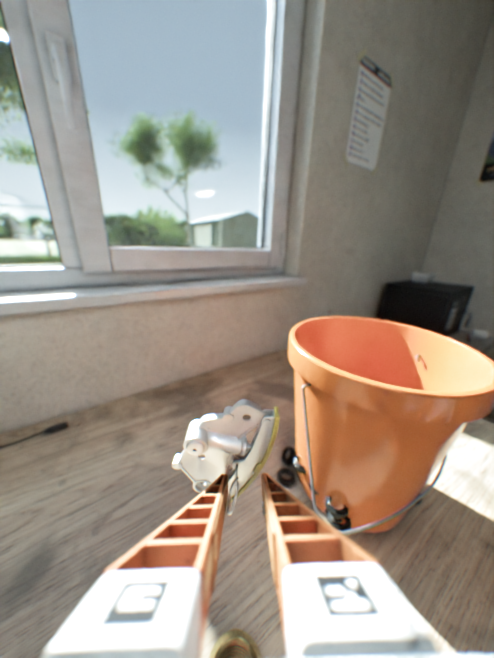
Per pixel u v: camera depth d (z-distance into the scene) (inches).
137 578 2.76
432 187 51.28
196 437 5.77
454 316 44.84
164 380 28.37
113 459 18.09
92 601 2.49
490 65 45.50
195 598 2.57
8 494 15.44
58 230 21.14
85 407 24.16
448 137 48.81
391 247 49.08
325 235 36.73
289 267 36.84
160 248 25.67
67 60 17.73
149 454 18.60
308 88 29.04
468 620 10.80
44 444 19.23
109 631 2.16
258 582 11.77
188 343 28.71
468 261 52.69
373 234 44.00
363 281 46.89
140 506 14.96
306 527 4.01
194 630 2.46
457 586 11.87
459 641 10.22
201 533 3.99
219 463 6.63
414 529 14.20
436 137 46.25
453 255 54.62
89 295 20.55
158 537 3.71
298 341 16.13
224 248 31.45
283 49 26.74
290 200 34.39
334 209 36.14
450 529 14.26
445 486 16.82
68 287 22.78
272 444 6.02
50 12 16.85
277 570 3.54
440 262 56.80
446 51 40.05
